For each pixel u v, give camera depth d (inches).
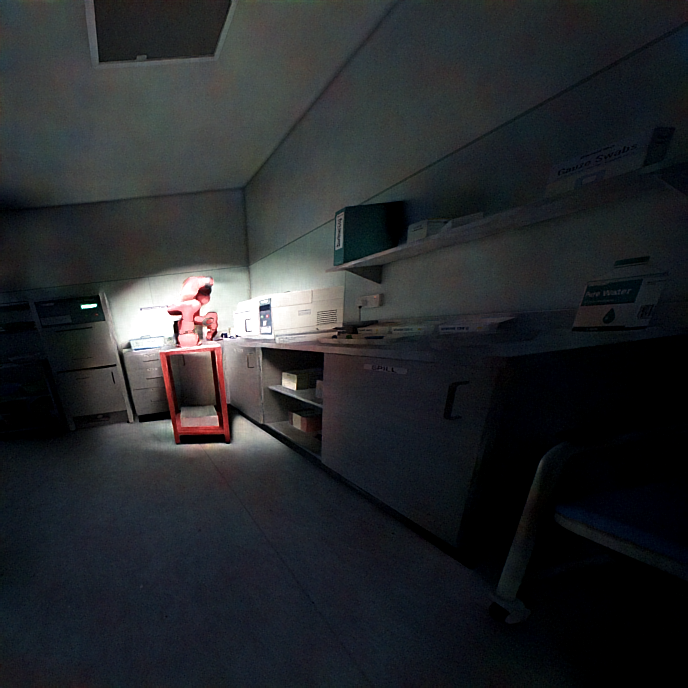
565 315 29.58
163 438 72.62
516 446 23.14
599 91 25.24
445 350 25.43
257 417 66.61
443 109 36.16
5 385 94.56
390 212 43.69
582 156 23.70
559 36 26.66
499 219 27.44
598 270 27.32
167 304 96.70
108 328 75.11
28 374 100.54
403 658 22.00
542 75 28.09
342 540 33.92
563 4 26.08
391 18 39.57
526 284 32.27
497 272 34.46
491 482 24.23
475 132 33.71
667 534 14.99
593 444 17.09
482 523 25.83
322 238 60.56
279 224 73.94
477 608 24.88
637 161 21.52
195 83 47.75
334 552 32.37
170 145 63.05
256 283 92.23
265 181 75.84
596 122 25.72
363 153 47.71
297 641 23.98
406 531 34.14
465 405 23.74
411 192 41.82
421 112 38.52
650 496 17.68
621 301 22.96
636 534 15.45
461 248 37.41
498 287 34.66
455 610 24.93
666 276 21.66
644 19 22.66
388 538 33.43
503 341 25.60
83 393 81.94
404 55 39.01
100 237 88.33
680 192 20.61
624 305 22.91
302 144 60.40
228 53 43.12
